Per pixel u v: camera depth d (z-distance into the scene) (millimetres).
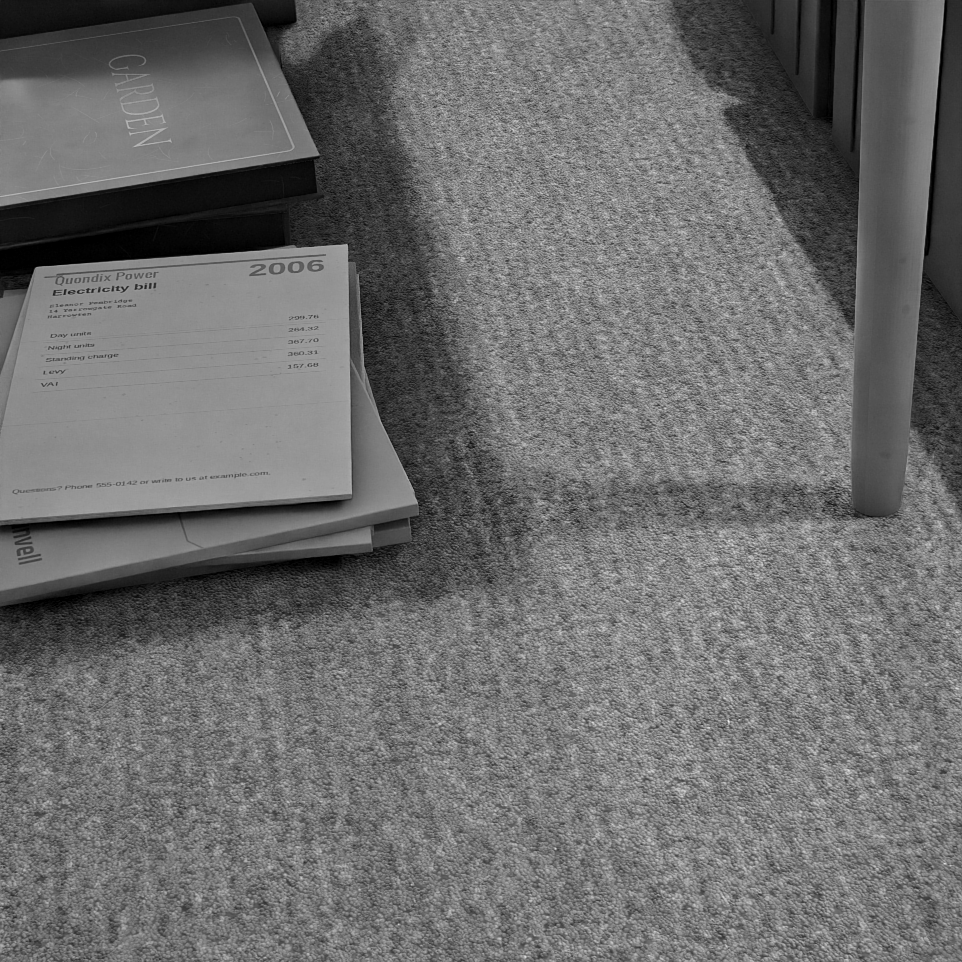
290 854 1104
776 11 1807
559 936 1050
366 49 1892
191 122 1638
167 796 1144
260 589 1282
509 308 1527
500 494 1347
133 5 1907
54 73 1722
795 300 1516
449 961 1041
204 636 1250
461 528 1321
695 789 1127
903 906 1054
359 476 1323
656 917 1057
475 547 1305
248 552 1282
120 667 1231
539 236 1608
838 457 1361
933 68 1153
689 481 1348
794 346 1468
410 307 1535
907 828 1097
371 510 1294
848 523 1305
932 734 1152
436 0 1970
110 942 1062
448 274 1570
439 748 1163
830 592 1253
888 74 1150
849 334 1477
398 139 1749
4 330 1485
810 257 1563
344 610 1262
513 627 1242
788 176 1664
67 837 1123
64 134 1632
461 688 1201
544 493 1346
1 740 1186
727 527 1308
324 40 1912
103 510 1289
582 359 1468
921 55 1143
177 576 1294
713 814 1112
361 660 1225
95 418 1370
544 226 1620
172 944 1059
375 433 1360
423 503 1344
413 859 1097
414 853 1100
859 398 1270
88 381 1406
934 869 1073
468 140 1741
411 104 1799
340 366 1405
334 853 1103
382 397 1443
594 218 1626
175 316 1466
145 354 1429
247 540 1278
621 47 1868
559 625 1241
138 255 1606
